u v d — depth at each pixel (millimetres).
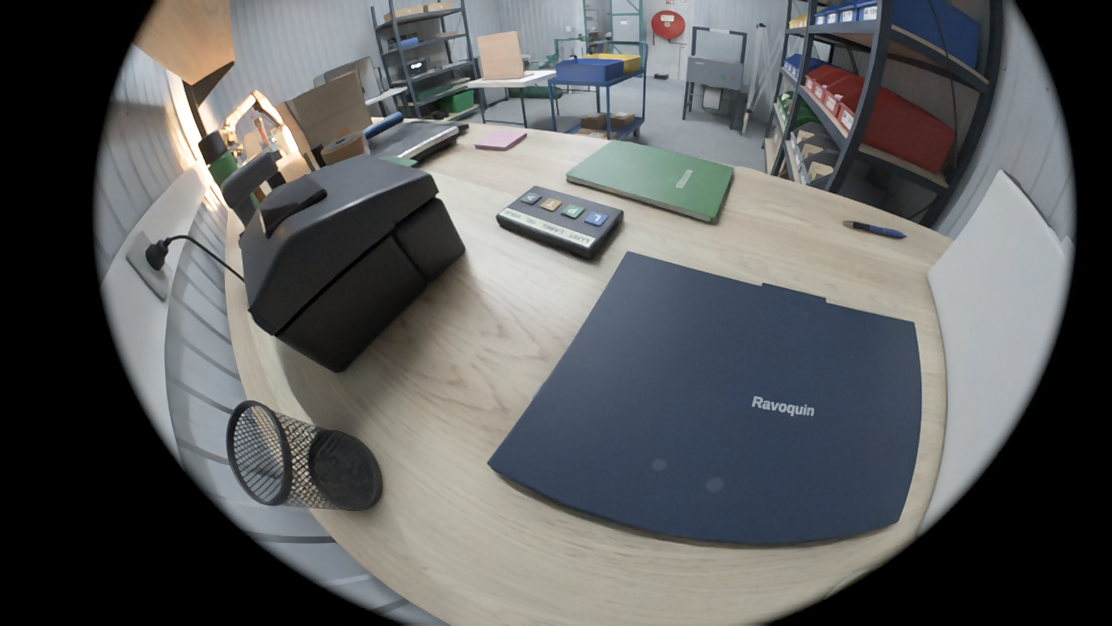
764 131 2801
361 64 2049
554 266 286
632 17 4243
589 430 140
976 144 253
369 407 154
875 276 227
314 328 149
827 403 123
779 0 1956
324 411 138
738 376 159
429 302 250
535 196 355
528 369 198
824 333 170
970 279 111
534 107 3619
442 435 147
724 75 2454
